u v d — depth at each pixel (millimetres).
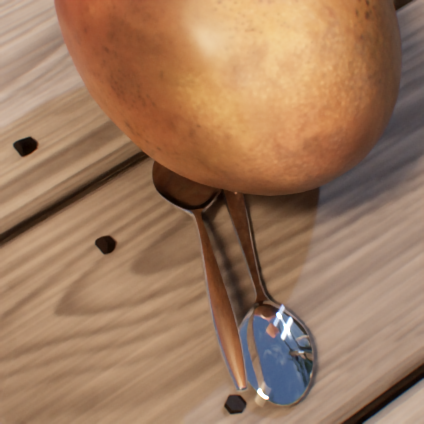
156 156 468
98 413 454
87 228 501
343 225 502
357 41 434
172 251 495
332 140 436
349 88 432
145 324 476
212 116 428
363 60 435
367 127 445
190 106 430
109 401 457
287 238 498
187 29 423
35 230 500
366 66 436
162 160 467
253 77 421
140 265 491
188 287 485
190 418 454
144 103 443
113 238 498
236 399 457
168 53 427
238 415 454
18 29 562
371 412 472
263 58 420
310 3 426
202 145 439
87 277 488
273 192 457
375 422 453
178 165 460
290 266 491
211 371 464
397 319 477
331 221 503
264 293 476
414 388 463
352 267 491
